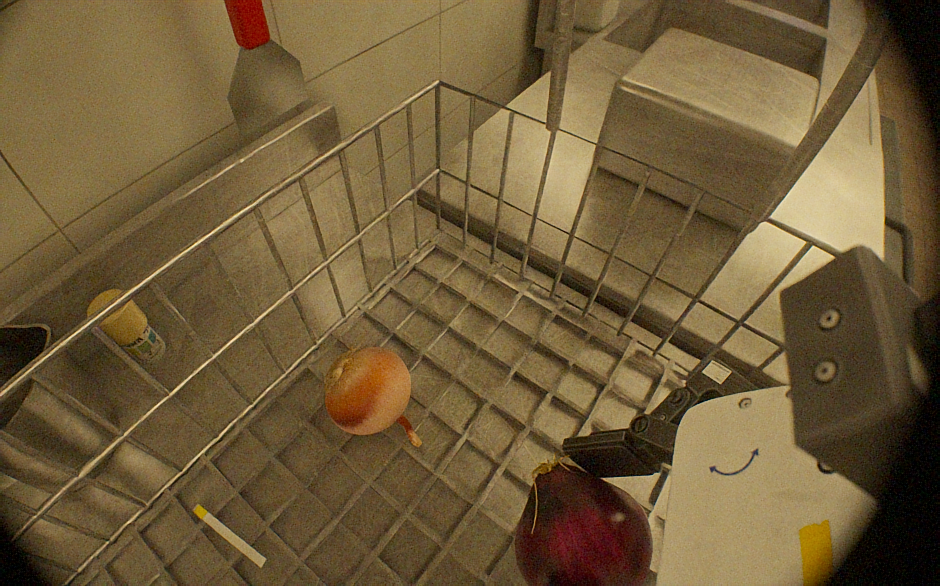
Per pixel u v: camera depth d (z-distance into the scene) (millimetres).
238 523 341
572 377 422
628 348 430
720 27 1148
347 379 346
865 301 74
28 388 366
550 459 374
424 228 552
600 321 454
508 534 336
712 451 156
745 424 152
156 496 343
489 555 327
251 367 432
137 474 363
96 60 353
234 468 369
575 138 638
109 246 406
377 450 381
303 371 422
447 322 452
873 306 72
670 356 434
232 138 508
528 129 653
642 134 516
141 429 389
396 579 309
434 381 422
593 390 413
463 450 380
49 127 346
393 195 592
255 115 447
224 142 502
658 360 432
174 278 486
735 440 151
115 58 365
